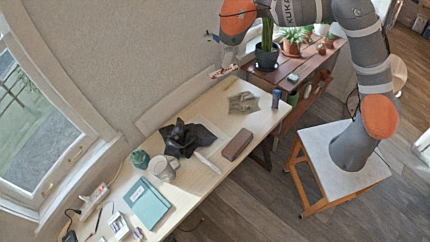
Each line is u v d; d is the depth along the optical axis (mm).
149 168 636
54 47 299
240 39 615
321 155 932
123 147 763
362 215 1310
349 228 1268
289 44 1032
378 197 1371
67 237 557
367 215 1305
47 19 227
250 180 1504
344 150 826
